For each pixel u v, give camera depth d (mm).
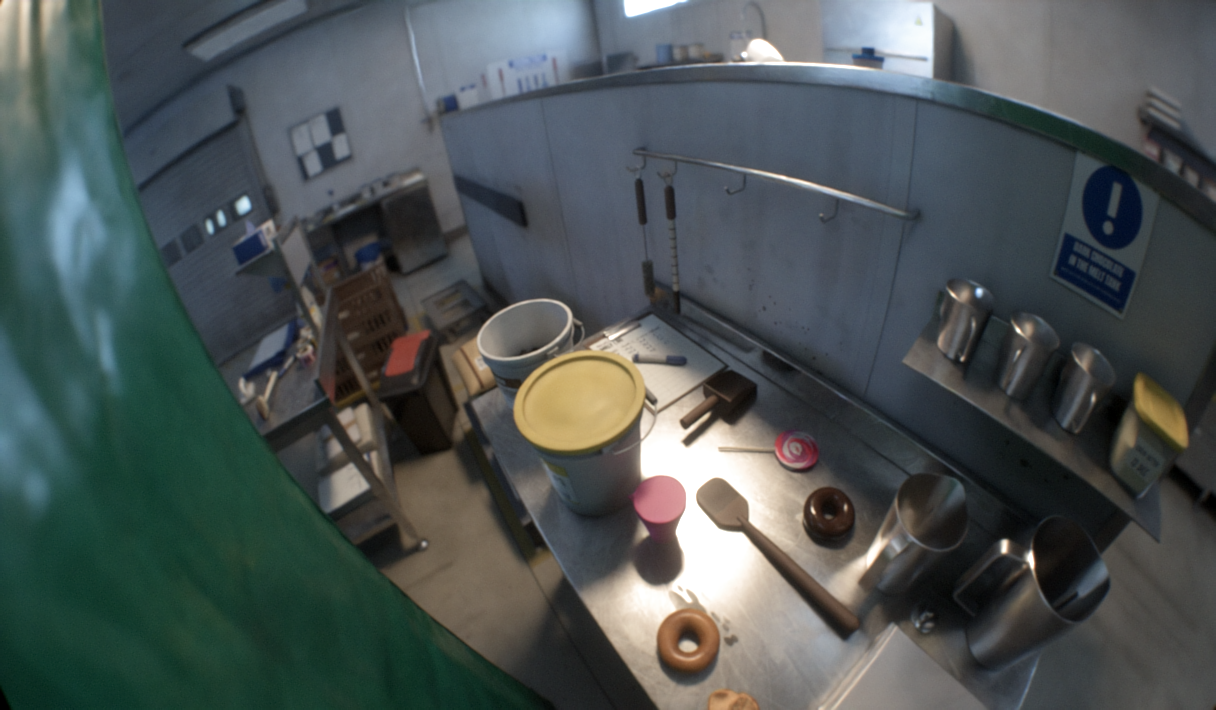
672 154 860
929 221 443
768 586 514
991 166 330
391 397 1718
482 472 1867
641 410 579
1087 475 218
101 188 96
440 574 1447
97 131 84
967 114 330
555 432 571
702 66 663
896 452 607
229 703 92
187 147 2243
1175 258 117
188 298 2922
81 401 70
